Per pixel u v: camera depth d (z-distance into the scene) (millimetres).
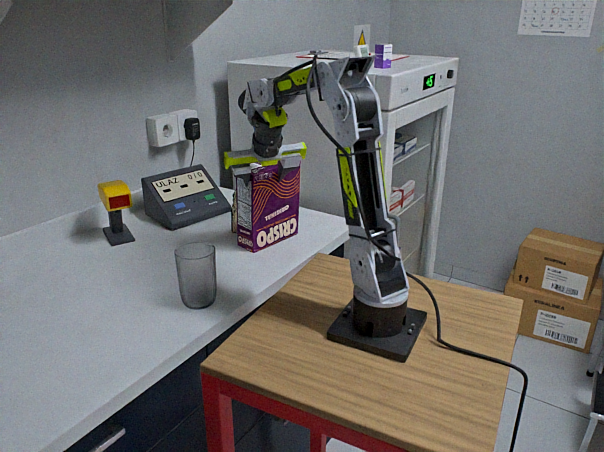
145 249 1274
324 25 2167
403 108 1441
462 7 2461
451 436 688
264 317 946
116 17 1331
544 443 1844
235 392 809
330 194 1553
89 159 1354
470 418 718
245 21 1749
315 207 1601
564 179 2457
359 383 783
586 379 2159
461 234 2842
